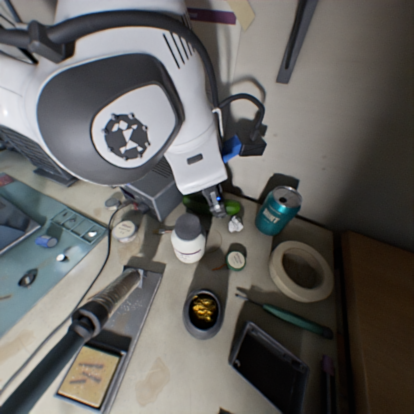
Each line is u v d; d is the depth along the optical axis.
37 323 0.244
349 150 0.270
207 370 0.219
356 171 0.287
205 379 0.213
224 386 0.210
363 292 0.274
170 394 0.203
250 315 0.262
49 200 0.400
